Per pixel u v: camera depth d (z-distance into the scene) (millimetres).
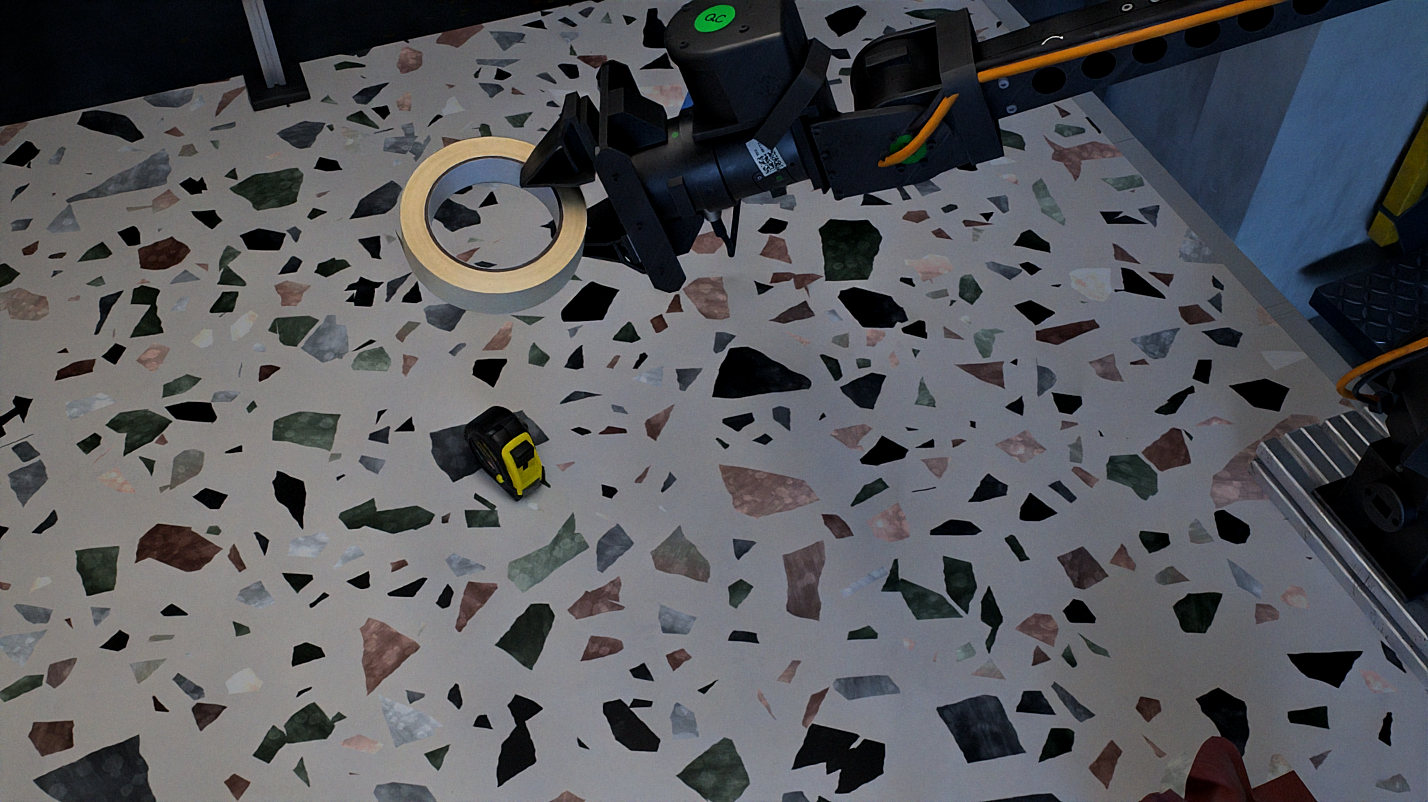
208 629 1059
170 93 1488
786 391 1221
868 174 783
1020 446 1182
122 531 1118
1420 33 2021
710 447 1179
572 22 1580
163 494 1142
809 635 1060
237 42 3034
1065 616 1073
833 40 1562
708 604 1077
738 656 1047
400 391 1217
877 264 1326
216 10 3111
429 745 998
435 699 1022
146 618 1065
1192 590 1089
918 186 1401
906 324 1275
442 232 1350
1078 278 1316
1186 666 1045
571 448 1177
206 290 1296
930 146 764
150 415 1197
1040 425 1198
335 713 1014
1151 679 1038
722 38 737
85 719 1010
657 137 795
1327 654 1053
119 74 2955
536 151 820
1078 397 1219
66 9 3107
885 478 1159
